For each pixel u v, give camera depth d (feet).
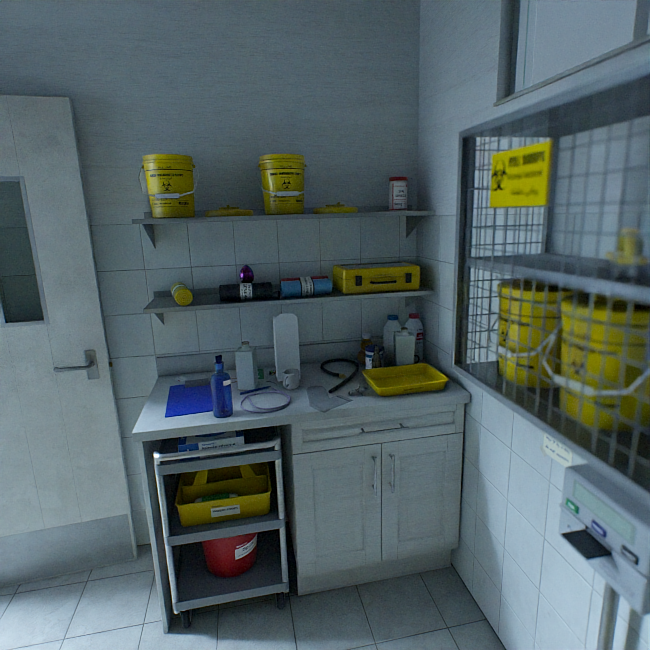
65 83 5.901
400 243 7.312
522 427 4.889
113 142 6.162
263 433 6.117
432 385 6.003
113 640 5.838
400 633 5.819
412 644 5.666
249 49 6.252
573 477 3.633
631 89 2.419
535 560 4.836
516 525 5.141
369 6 6.445
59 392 6.329
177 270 6.698
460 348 4.290
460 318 4.204
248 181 6.628
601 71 3.525
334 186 6.897
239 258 6.845
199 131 6.349
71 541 6.822
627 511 3.155
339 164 6.841
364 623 5.976
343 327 7.427
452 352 4.301
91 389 6.437
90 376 6.383
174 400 5.955
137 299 6.673
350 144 6.810
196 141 6.369
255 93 6.389
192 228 6.613
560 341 3.550
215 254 6.759
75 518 6.768
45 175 5.733
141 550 7.415
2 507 6.449
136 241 6.496
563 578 4.411
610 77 2.321
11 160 5.602
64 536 6.777
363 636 5.793
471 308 5.776
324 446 5.775
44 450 6.440
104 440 6.639
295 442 5.679
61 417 6.407
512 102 4.643
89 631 5.976
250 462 5.478
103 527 6.911
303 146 6.678
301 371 6.951
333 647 5.657
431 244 6.810
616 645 3.809
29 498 6.524
